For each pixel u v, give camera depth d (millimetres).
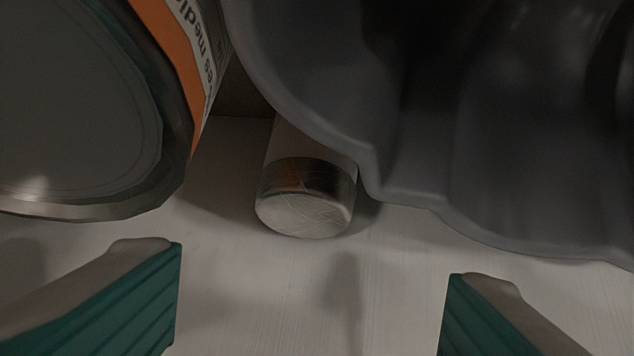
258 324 187
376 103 129
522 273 197
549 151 173
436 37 167
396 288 195
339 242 209
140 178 115
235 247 209
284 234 204
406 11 153
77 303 64
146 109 94
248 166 237
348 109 123
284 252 206
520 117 179
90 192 124
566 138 174
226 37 113
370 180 133
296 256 205
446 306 101
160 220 219
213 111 257
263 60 101
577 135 173
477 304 86
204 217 219
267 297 194
